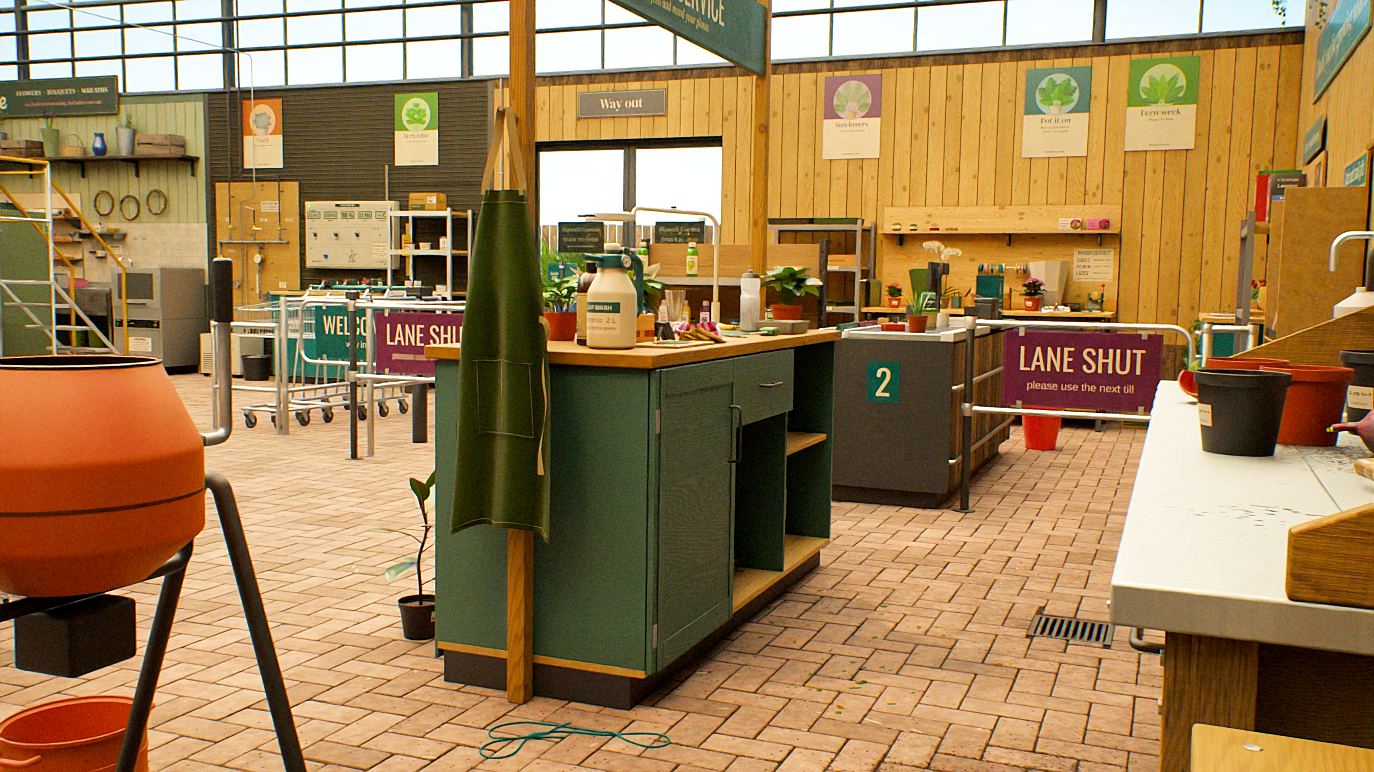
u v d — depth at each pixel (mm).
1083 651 3698
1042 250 9908
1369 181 5405
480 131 11814
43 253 11342
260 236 12881
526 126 3022
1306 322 5450
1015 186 9969
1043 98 9827
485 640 3262
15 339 11117
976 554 4982
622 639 3106
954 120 10114
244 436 8221
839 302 10197
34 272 11265
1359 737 976
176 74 13236
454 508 3057
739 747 2888
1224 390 1642
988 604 4211
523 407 2996
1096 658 3628
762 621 3948
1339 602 881
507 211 2976
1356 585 876
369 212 12211
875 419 5979
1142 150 9590
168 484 1768
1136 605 933
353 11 12117
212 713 3070
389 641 3681
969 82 10046
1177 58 9441
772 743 2916
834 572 4632
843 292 10575
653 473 3041
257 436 8229
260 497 6007
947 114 10131
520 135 3027
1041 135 9853
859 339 5979
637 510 3063
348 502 5900
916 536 5317
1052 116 9811
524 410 2998
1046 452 8049
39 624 1797
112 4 13443
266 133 12764
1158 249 9600
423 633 3687
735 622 3851
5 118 14135
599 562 3115
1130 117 9595
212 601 4106
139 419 1748
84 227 13655
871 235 10389
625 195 11470
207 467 6896
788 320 4416
